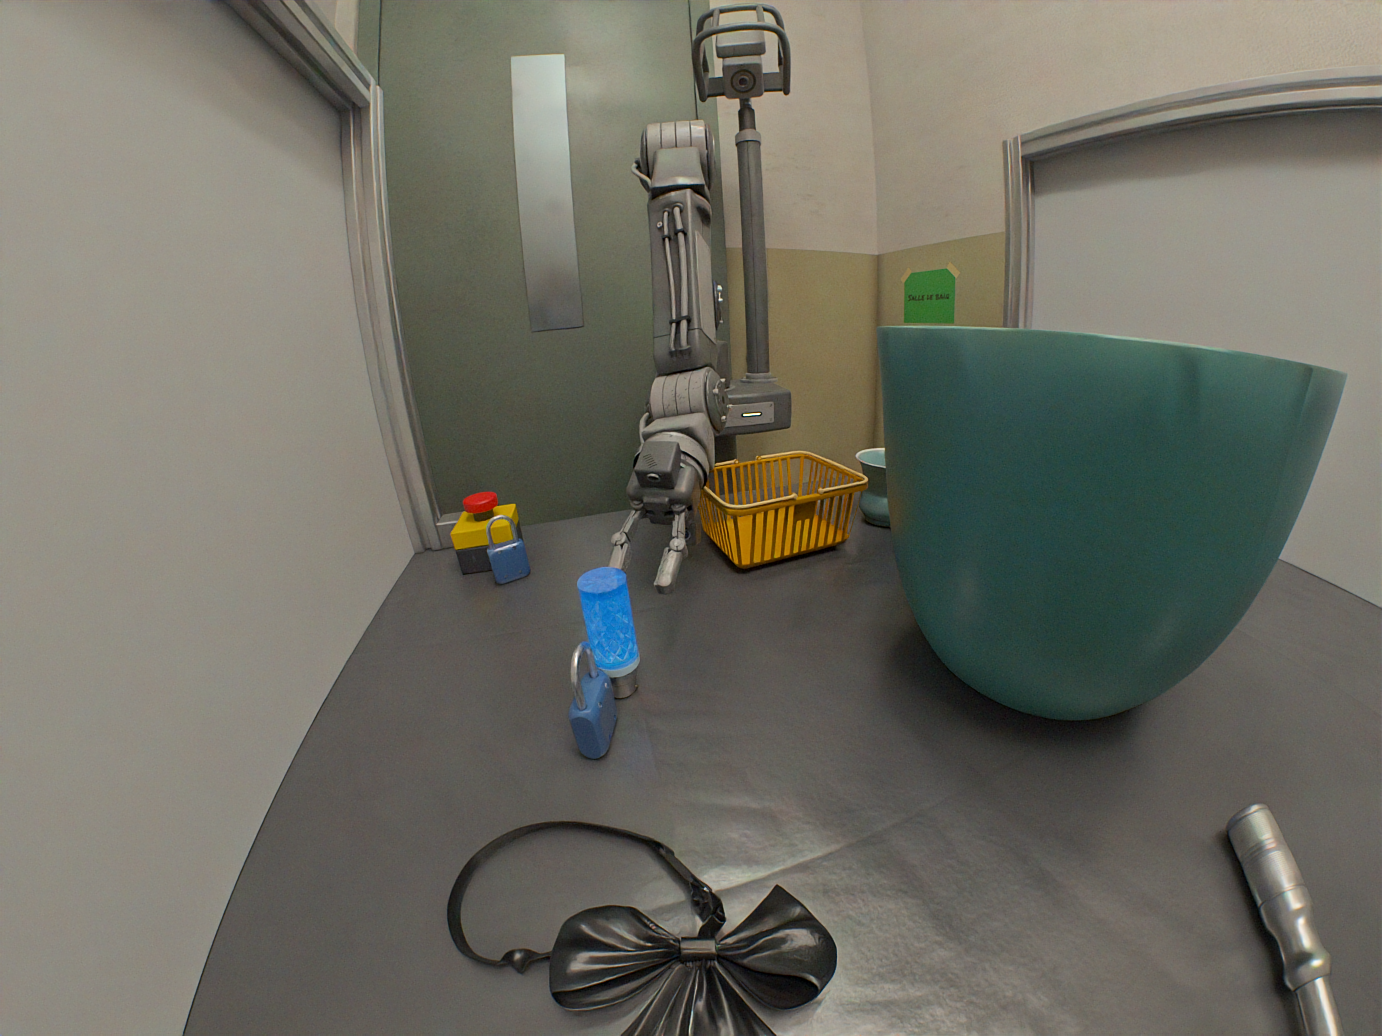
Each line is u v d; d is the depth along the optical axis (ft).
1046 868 0.502
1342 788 0.334
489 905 0.536
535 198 3.233
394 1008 0.358
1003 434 0.584
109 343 0.404
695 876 0.579
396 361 1.498
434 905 0.522
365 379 1.457
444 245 3.162
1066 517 0.540
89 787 0.264
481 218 3.174
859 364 4.642
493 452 3.854
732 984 0.437
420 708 0.944
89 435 0.374
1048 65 1.913
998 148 2.566
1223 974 0.228
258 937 0.386
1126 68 1.461
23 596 0.239
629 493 1.230
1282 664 0.676
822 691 0.968
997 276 2.955
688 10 2.914
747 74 2.320
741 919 0.526
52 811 0.193
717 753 0.832
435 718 0.917
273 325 0.898
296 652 0.871
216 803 0.493
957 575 0.744
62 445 0.323
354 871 0.548
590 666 0.858
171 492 0.555
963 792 0.674
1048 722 0.774
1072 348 0.461
